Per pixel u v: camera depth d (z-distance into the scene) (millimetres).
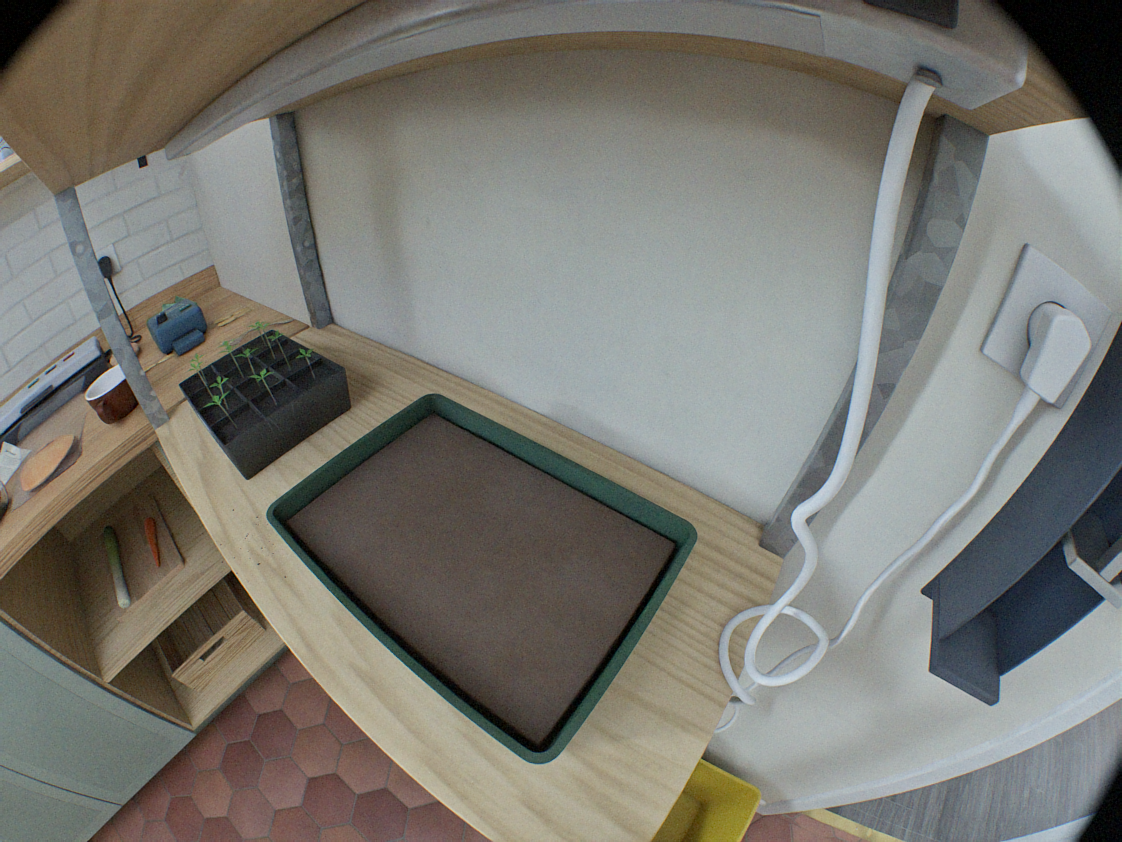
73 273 569
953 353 178
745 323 272
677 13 66
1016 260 116
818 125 158
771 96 163
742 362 292
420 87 289
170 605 707
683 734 234
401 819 820
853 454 135
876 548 290
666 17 71
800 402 277
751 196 215
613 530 310
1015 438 164
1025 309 122
